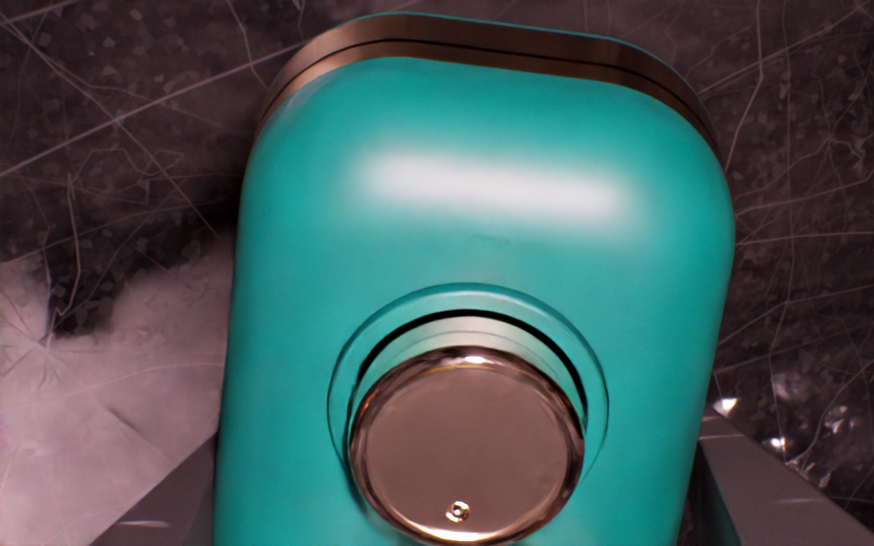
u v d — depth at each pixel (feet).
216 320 1.040
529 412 0.629
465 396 0.627
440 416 0.630
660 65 0.692
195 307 1.034
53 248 0.999
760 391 1.160
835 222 1.135
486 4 1.025
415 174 0.631
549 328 0.641
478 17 1.026
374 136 0.633
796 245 1.132
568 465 0.634
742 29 1.074
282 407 0.663
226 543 0.698
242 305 0.666
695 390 0.671
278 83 0.691
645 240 0.636
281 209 0.642
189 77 0.990
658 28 1.059
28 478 1.038
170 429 1.054
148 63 0.981
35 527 1.049
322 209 0.635
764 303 1.139
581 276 0.639
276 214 0.643
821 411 1.178
